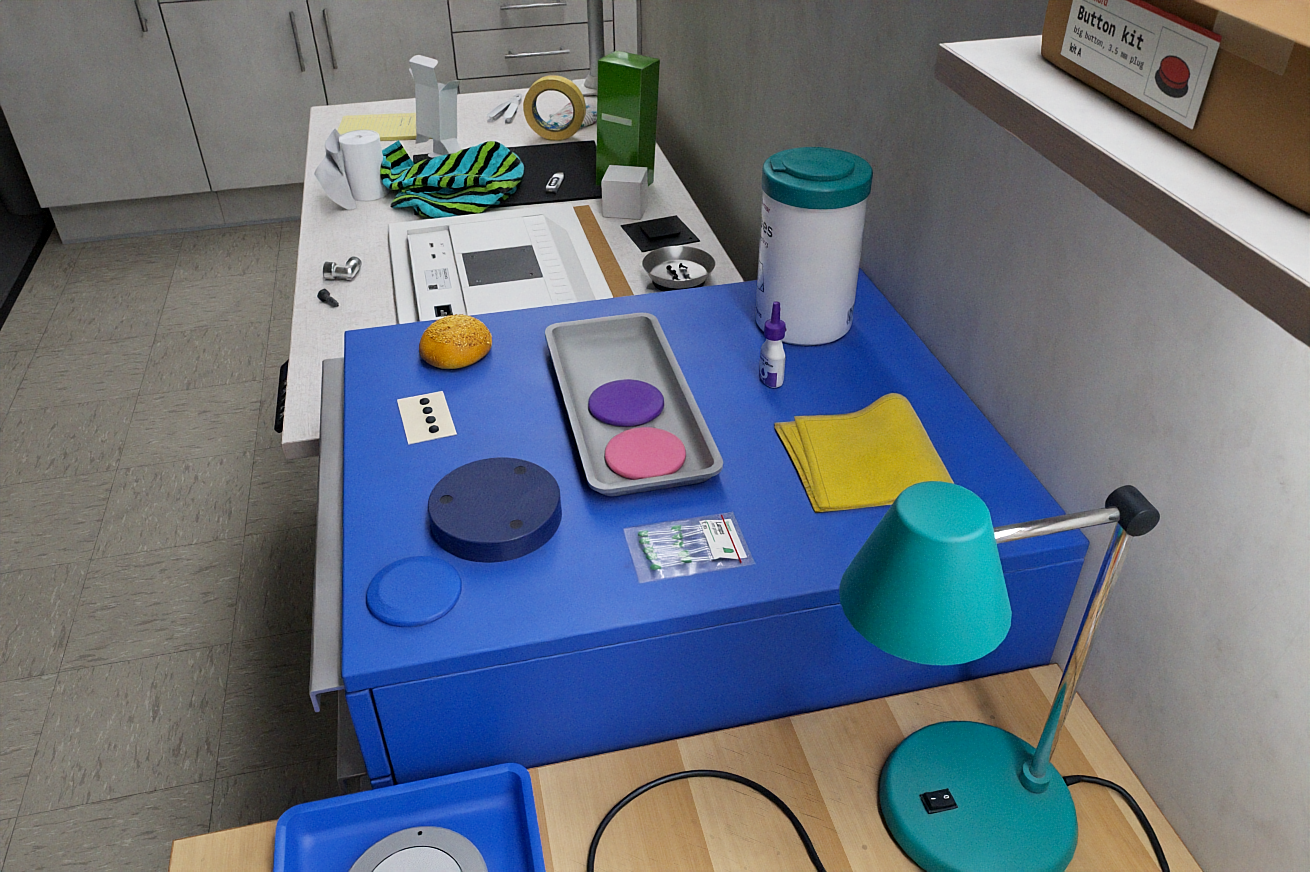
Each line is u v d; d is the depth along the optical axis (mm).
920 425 943
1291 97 363
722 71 1652
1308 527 620
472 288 1419
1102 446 809
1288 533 636
